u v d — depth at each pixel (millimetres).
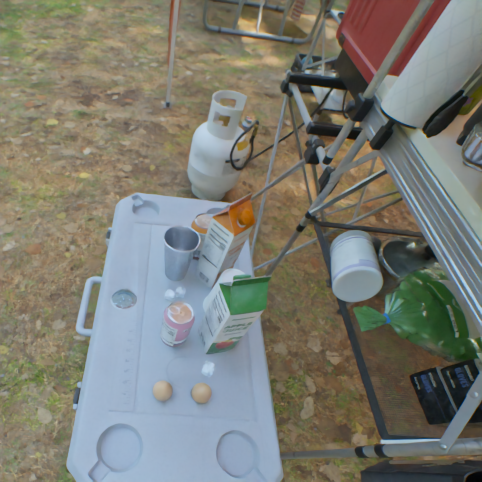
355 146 629
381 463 630
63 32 2551
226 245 558
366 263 609
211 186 1461
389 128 496
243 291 428
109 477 478
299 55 2396
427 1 435
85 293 692
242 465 528
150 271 703
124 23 2804
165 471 490
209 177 1420
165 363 588
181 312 517
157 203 830
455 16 365
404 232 824
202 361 598
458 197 385
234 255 611
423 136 444
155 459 498
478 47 367
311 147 805
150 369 578
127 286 674
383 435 523
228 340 548
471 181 388
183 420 535
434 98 418
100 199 1510
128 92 2118
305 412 1043
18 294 1176
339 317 1274
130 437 534
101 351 587
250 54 2724
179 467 495
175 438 518
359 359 600
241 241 575
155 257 727
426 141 439
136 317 635
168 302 663
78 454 490
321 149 771
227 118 1285
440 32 382
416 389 611
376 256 651
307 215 803
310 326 1236
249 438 538
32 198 1463
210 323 534
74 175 1584
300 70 2301
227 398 564
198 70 2427
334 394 1089
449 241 389
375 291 623
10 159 1600
